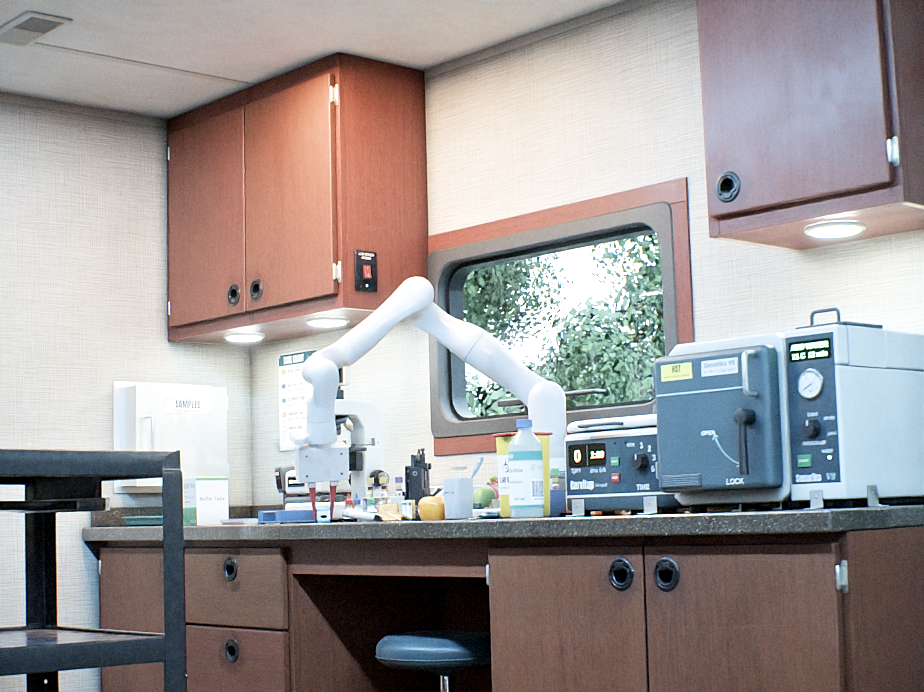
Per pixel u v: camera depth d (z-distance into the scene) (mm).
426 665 3570
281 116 4374
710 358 2899
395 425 4448
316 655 3858
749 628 2767
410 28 4049
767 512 2713
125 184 4758
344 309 4186
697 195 3665
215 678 4029
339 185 4188
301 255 4264
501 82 4194
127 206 4755
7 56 4152
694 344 2998
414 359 4401
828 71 3002
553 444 3782
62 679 4438
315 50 4215
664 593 2919
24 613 4380
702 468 2899
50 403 4509
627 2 3862
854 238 3283
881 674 2677
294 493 4357
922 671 2770
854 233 3142
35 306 4507
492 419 4137
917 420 2913
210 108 4694
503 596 3243
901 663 2724
